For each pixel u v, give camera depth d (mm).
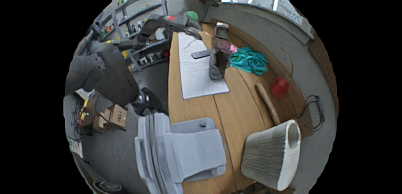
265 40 332
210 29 646
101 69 79
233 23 538
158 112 430
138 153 97
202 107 267
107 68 118
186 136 148
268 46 336
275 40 255
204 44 451
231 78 320
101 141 858
